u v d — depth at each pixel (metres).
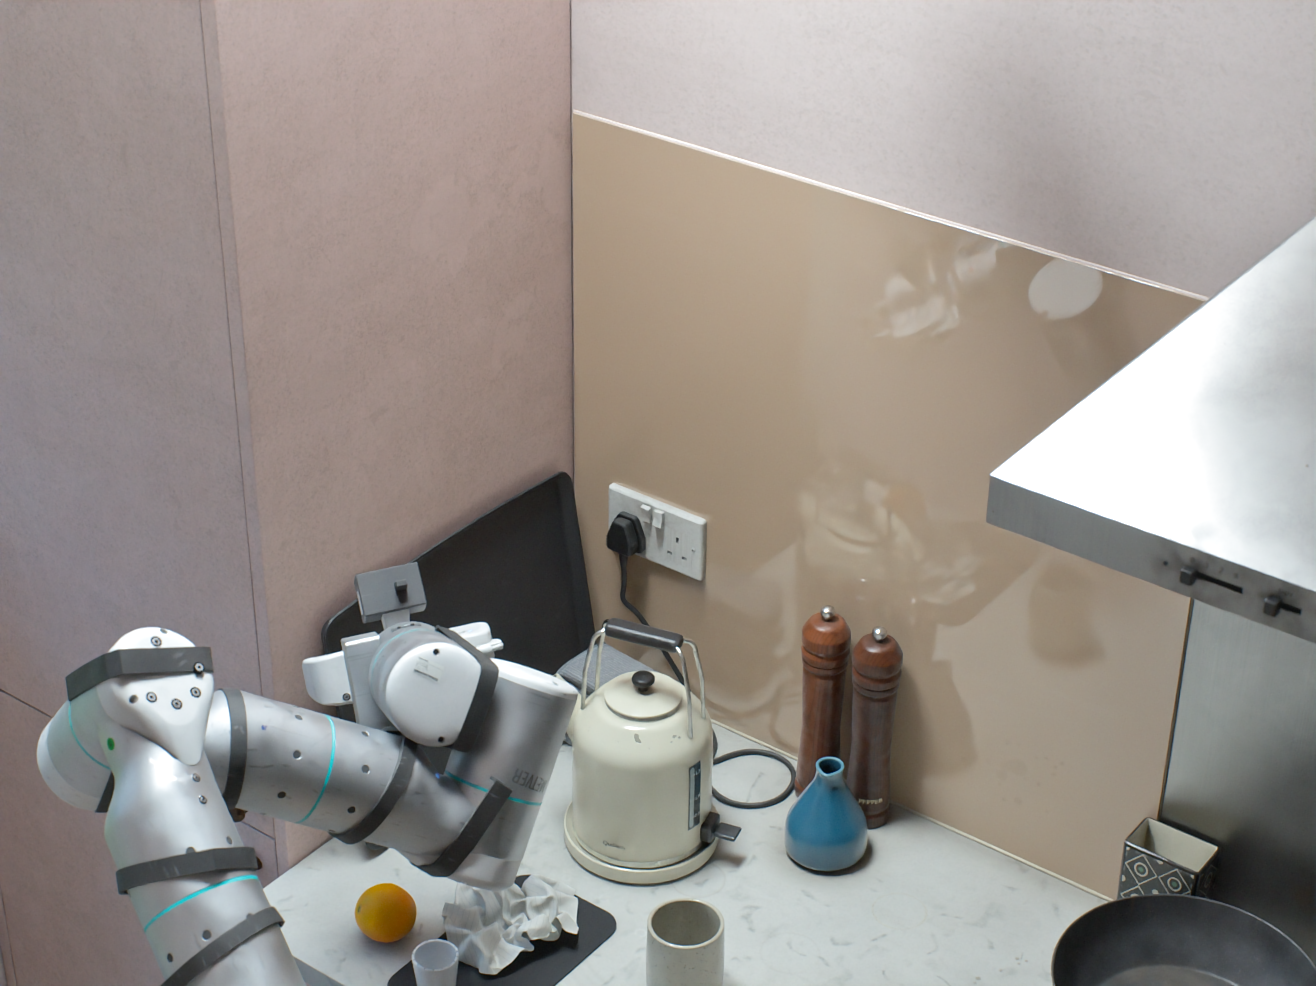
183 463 2.534
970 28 2.344
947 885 2.715
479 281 2.672
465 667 2.214
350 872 2.725
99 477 2.644
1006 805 2.733
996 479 1.910
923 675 2.730
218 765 2.113
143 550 2.649
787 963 2.599
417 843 2.221
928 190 2.455
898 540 2.669
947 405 2.548
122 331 2.505
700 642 2.938
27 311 2.598
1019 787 2.709
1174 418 1.886
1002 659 2.646
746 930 2.645
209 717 2.128
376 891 2.596
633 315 2.780
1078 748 2.631
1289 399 1.862
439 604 2.781
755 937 2.636
